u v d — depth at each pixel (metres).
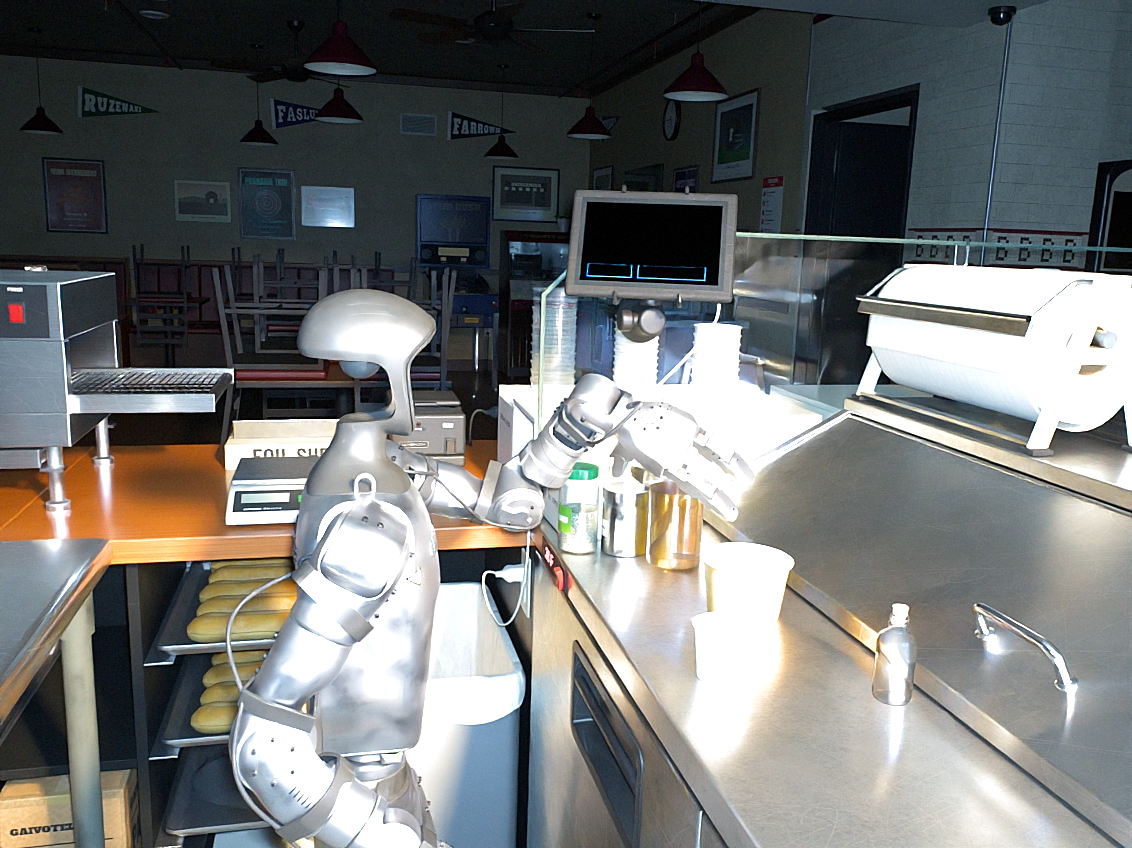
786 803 0.787
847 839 0.742
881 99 4.543
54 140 8.570
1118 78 4.122
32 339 1.514
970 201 3.916
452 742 1.704
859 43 4.727
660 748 0.993
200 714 1.654
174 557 1.483
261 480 1.595
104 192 8.733
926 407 1.490
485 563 2.275
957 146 3.993
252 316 8.031
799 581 1.252
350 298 0.934
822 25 5.082
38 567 1.289
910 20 3.803
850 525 1.310
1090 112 3.838
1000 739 0.873
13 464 1.547
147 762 1.582
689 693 0.973
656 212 1.493
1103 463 1.202
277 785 0.819
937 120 4.124
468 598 2.150
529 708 1.765
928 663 0.991
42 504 1.627
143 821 1.600
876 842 0.739
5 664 1.006
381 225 9.403
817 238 1.647
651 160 7.852
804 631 1.142
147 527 1.524
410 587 0.931
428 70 8.852
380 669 0.944
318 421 1.988
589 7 6.246
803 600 1.243
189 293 8.115
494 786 1.741
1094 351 1.230
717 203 1.486
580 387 1.106
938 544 1.176
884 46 4.513
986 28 3.807
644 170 7.623
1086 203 3.917
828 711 0.946
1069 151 3.850
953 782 0.827
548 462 1.161
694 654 1.067
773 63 5.654
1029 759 0.837
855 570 1.206
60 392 1.539
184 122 8.797
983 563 1.102
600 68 8.430
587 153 9.756
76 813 1.423
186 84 8.740
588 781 1.278
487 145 9.499
